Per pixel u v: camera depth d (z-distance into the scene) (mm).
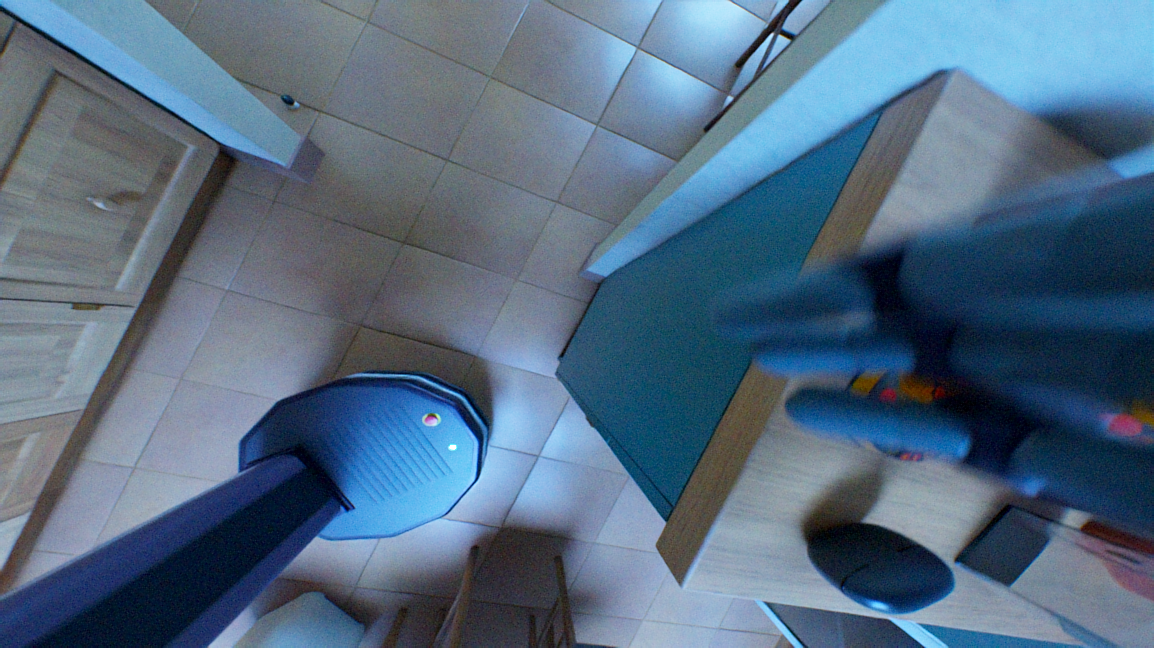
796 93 241
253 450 712
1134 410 152
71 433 772
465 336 1013
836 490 201
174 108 643
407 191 944
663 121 1060
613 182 1050
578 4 978
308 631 902
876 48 198
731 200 401
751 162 326
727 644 1322
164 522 462
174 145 691
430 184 953
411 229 958
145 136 640
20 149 516
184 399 894
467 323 1011
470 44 936
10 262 559
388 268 955
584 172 1030
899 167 190
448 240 977
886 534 184
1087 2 155
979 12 169
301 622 905
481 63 946
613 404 421
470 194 975
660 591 1238
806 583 204
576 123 1011
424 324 988
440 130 943
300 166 841
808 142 281
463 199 973
